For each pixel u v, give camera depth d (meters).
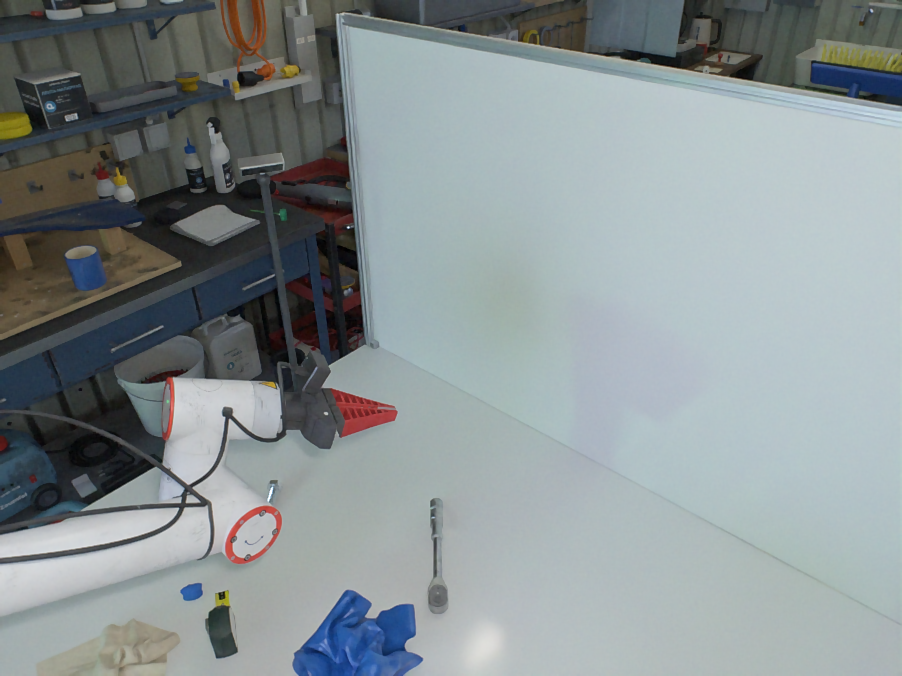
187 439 0.891
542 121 1.289
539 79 1.256
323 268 2.784
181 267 1.988
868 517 1.196
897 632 1.232
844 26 4.380
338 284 2.479
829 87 4.230
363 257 1.810
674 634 1.231
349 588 1.312
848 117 0.942
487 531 1.422
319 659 1.138
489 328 1.628
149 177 2.392
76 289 1.845
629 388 1.425
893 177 0.955
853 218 1.010
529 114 1.302
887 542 1.193
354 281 2.563
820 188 1.022
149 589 1.313
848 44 4.395
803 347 1.143
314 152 2.894
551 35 3.755
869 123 0.946
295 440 1.648
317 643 1.145
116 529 0.748
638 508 1.470
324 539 1.407
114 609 1.278
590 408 1.523
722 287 1.193
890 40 4.268
